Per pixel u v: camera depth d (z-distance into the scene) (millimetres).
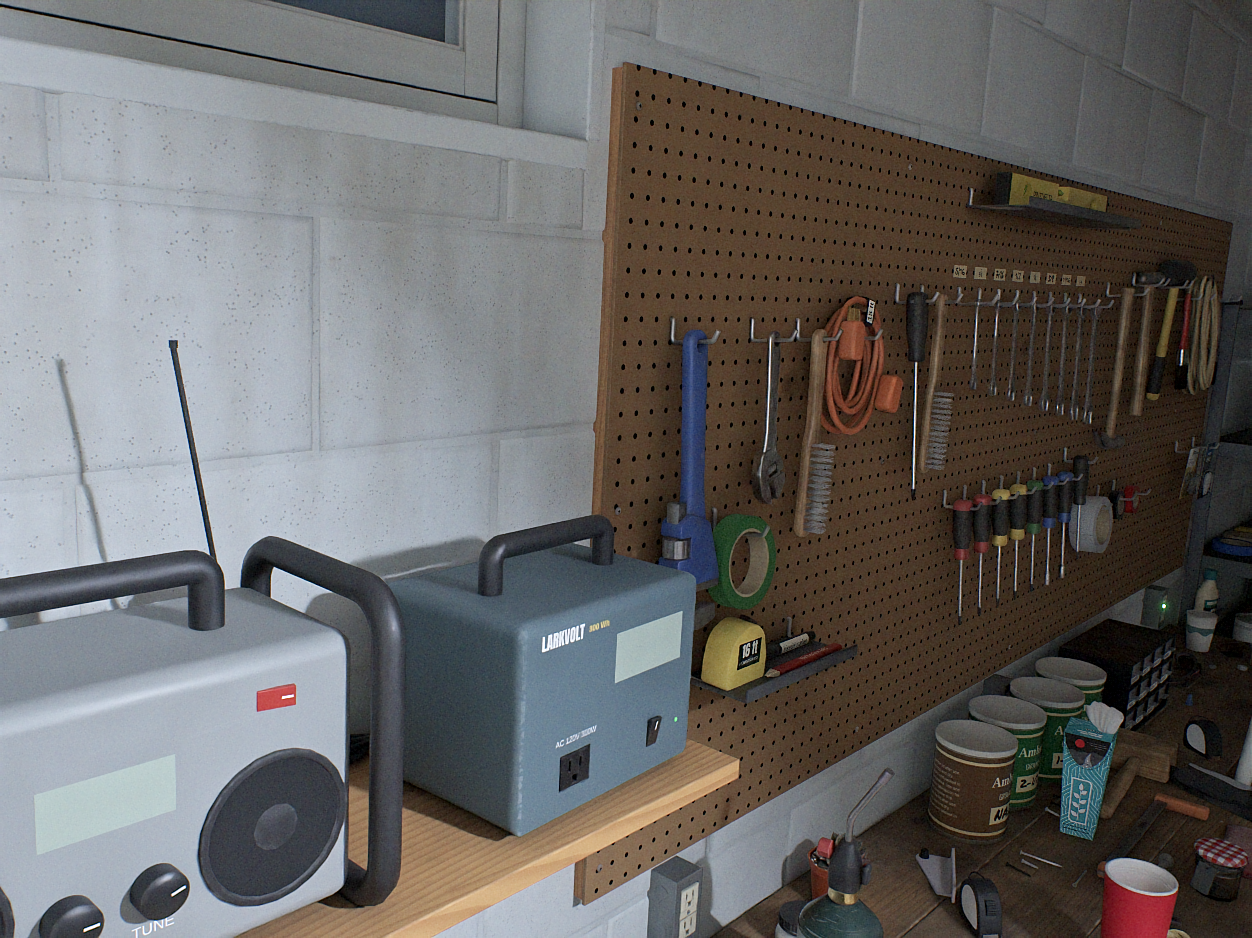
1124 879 1453
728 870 1533
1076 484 2180
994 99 1774
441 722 862
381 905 748
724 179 1249
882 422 1619
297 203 882
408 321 977
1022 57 1826
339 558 962
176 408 829
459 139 987
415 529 1020
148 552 830
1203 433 3065
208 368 843
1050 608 2290
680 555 1201
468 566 950
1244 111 2863
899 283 1592
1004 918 1591
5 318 731
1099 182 2176
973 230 1744
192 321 828
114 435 797
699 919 1414
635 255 1157
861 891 1642
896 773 1897
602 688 879
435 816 871
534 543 895
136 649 649
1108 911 1411
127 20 852
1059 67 1945
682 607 952
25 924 578
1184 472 2903
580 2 1094
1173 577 3066
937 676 1912
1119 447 2284
